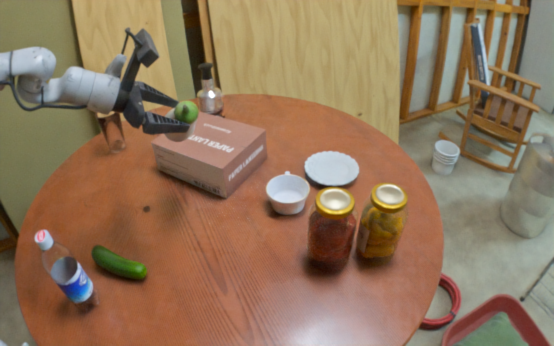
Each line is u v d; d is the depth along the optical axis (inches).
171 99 28.58
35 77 18.19
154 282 27.37
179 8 56.96
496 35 119.13
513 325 52.92
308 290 26.81
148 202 35.35
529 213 67.26
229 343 23.07
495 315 55.21
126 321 24.06
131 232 31.92
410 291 25.94
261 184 37.30
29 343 51.12
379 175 37.90
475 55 89.58
